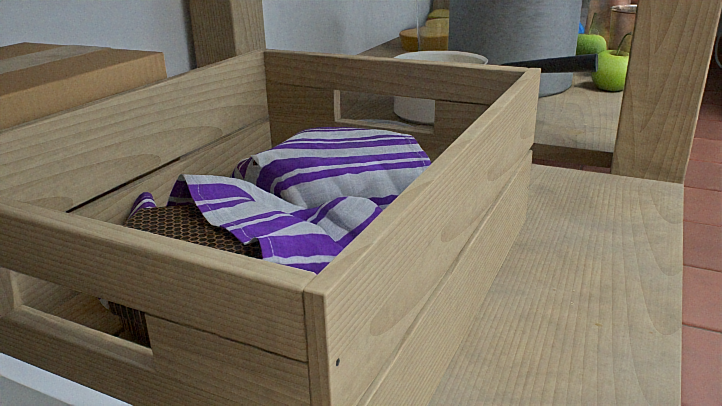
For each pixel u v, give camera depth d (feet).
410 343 0.956
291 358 0.717
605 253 1.610
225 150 1.837
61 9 2.124
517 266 1.560
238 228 1.147
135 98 1.485
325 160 1.488
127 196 1.513
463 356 1.243
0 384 0.687
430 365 1.088
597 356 1.233
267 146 2.038
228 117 1.824
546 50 2.914
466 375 1.190
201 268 0.720
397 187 1.445
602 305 1.394
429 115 2.620
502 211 1.454
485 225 1.309
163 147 1.599
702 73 1.868
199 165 1.741
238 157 1.902
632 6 3.297
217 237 1.149
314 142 1.612
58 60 1.635
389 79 1.771
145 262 0.763
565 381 1.169
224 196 1.269
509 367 1.209
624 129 2.030
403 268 0.866
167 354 0.818
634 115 2.000
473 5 2.920
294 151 1.541
